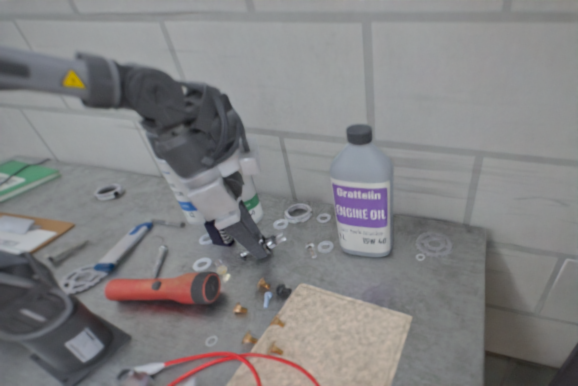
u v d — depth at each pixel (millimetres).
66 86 308
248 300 492
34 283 331
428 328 445
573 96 461
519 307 758
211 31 560
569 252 623
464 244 583
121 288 478
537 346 826
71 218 680
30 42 697
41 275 341
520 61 453
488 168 566
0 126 925
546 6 408
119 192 751
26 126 889
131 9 579
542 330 783
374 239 532
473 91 495
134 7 575
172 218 671
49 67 295
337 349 419
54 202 733
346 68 531
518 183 566
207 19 550
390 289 503
